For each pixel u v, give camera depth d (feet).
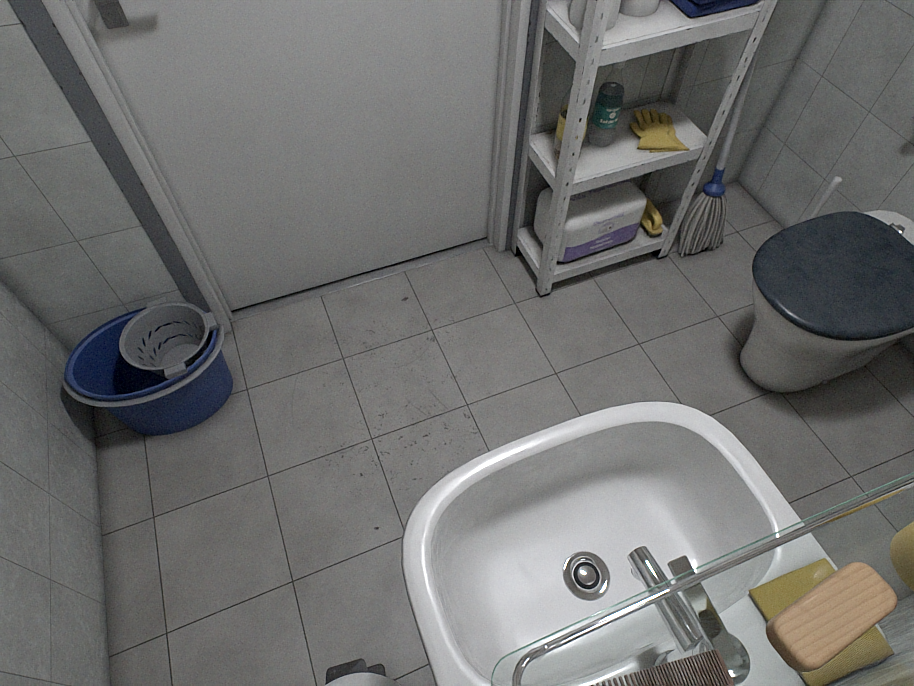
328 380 6.154
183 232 5.426
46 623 4.072
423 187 6.295
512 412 5.962
